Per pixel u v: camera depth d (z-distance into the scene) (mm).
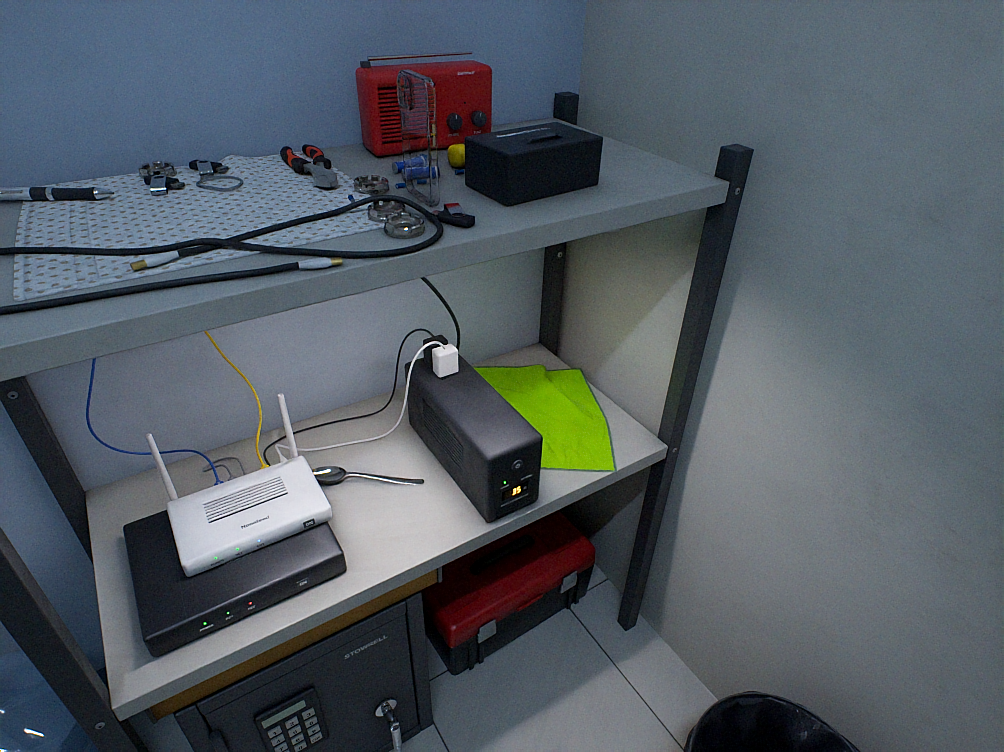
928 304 739
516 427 941
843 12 723
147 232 660
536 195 768
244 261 613
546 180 766
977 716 841
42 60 726
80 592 1109
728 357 1027
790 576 1054
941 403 760
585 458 1095
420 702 1205
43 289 553
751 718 1036
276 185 789
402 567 900
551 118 1118
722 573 1201
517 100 1084
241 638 805
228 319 567
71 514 984
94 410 961
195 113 835
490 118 945
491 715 1301
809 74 777
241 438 1128
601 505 1507
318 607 844
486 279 1247
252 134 885
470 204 755
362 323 1143
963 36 634
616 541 1497
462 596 1322
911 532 843
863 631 959
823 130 783
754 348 976
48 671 652
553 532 1470
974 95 641
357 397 1222
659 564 1373
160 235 654
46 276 573
